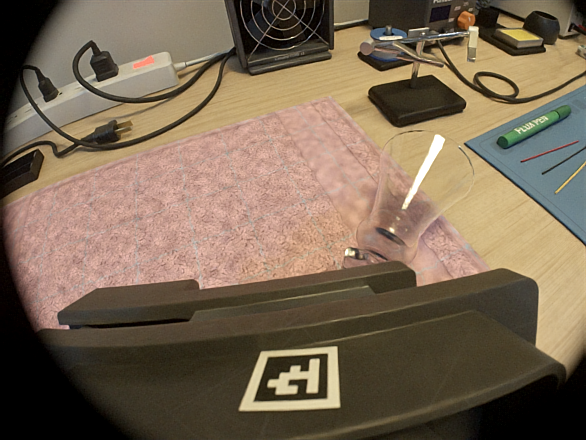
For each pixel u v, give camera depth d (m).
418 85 0.305
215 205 0.217
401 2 0.377
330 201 0.214
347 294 0.061
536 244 0.183
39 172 0.262
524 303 0.050
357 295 0.059
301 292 0.062
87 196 0.230
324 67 0.373
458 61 0.374
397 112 0.272
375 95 0.300
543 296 0.159
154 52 0.392
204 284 0.173
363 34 0.451
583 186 0.211
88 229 0.206
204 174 0.240
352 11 0.492
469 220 0.201
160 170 0.247
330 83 0.343
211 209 0.214
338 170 0.236
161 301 0.060
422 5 0.349
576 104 0.295
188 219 0.209
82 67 0.354
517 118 0.277
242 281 0.174
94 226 0.208
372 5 0.430
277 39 0.354
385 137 0.268
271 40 0.382
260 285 0.065
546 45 0.423
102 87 0.317
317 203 0.213
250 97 0.330
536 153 0.241
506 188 0.219
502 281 0.050
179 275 0.178
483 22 0.446
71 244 0.197
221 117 0.305
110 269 0.182
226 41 0.431
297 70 0.371
